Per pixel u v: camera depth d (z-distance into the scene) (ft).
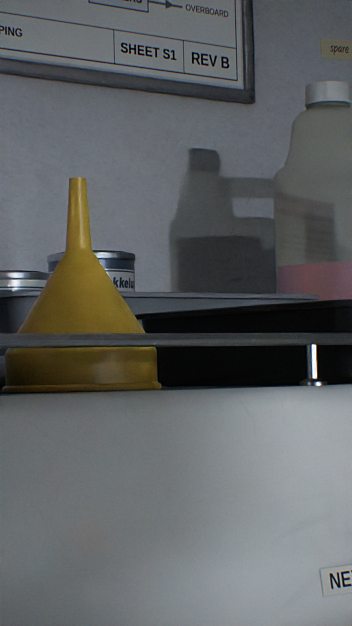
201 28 5.449
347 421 2.597
